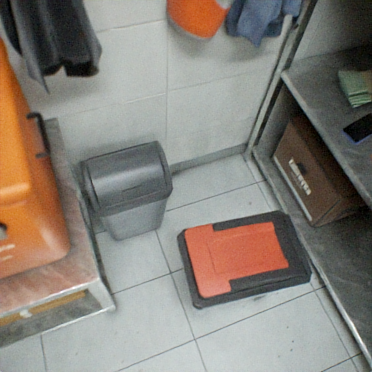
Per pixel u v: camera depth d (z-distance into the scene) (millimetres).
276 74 1378
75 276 941
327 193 1373
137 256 1615
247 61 1316
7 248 779
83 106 1209
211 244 1137
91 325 1464
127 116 1335
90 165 1264
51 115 1190
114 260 1600
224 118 1584
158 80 1233
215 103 1465
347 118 1241
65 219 1015
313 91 1293
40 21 727
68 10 737
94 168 1254
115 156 1295
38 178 720
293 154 1540
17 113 687
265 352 1458
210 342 1462
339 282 1474
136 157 1287
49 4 714
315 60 1372
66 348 1417
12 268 890
